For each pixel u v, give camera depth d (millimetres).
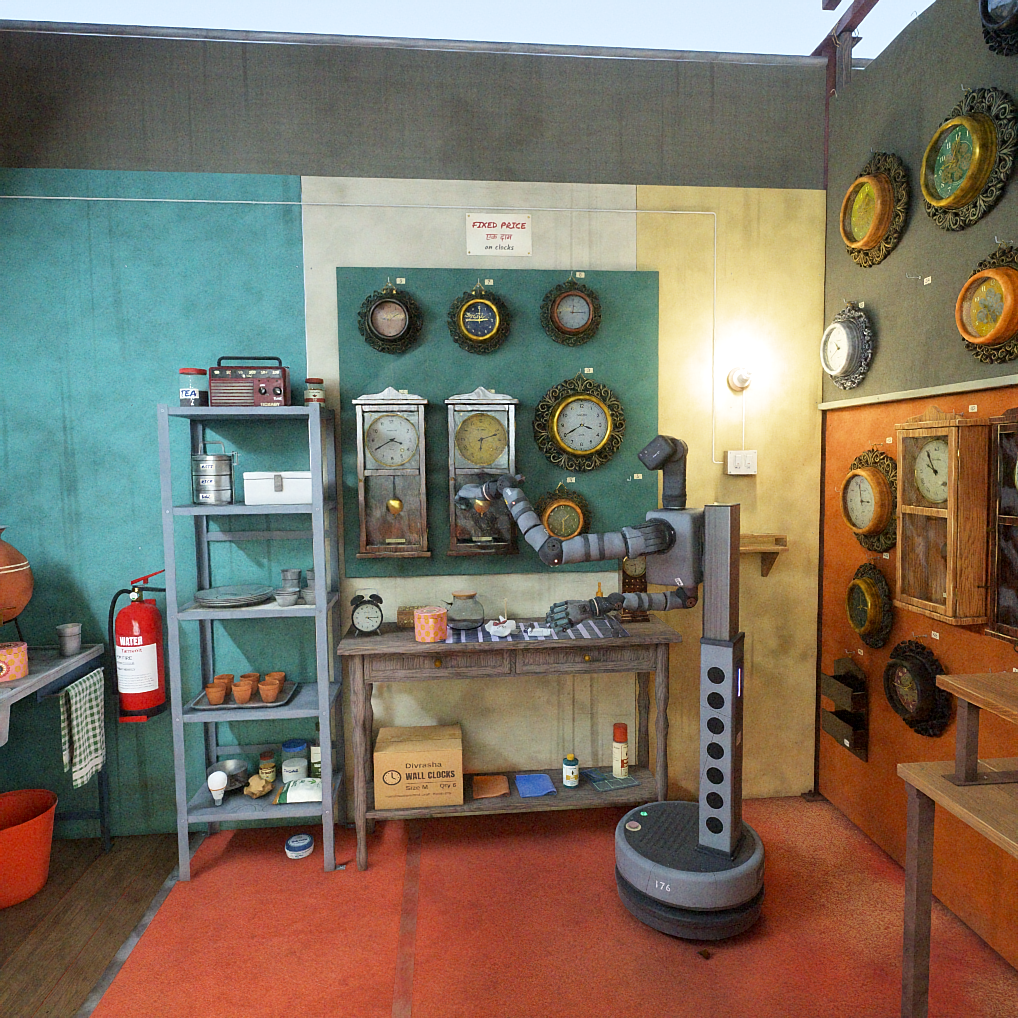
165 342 2459
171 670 2240
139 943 1998
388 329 2465
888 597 2300
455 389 2555
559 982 1832
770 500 2714
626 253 2591
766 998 1770
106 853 2450
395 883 2267
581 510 2594
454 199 2518
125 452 2473
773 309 2660
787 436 2702
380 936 2016
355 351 2511
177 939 2013
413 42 2475
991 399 1882
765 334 2664
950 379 2012
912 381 2178
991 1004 1742
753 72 2612
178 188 2427
